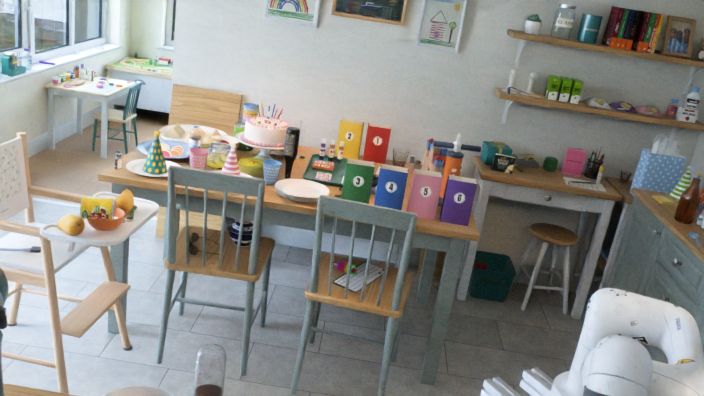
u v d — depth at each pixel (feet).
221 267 9.147
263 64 12.670
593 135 12.708
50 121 16.913
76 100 18.614
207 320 10.677
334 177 10.335
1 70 15.420
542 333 11.886
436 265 13.073
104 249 8.947
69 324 8.052
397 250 13.467
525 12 12.066
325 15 12.306
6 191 8.271
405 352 10.648
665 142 11.469
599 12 11.985
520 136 12.803
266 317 11.025
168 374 9.242
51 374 8.879
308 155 11.269
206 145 10.808
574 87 11.986
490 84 12.521
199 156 9.524
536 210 13.263
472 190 9.046
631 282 11.029
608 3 11.927
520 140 12.828
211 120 12.877
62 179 15.379
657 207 10.582
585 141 12.755
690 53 11.671
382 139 11.310
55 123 17.599
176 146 10.393
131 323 10.282
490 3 12.054
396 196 9.143
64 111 18.000
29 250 8.135
